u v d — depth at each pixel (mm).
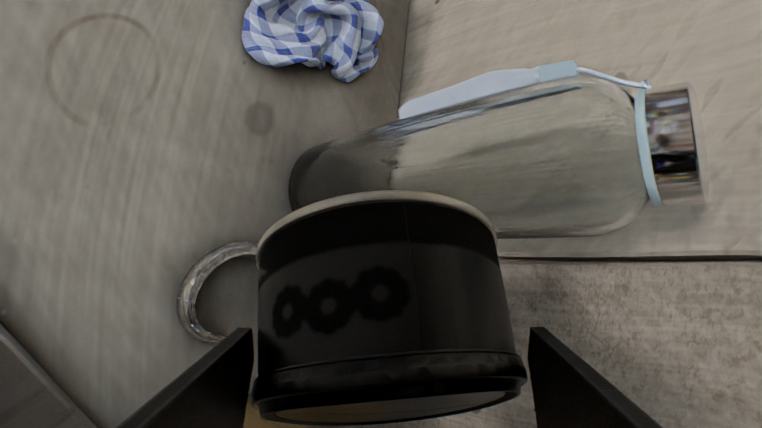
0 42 163
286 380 105
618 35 213
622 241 201
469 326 110
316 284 115
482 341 110
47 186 177
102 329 195
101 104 197
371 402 106
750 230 149
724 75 164
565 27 243
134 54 209
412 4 367
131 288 209
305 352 108
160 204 223
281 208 274
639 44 202
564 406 92
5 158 163
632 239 197
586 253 217
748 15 161
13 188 166
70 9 181
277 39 258
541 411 108
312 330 109
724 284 154
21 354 156
